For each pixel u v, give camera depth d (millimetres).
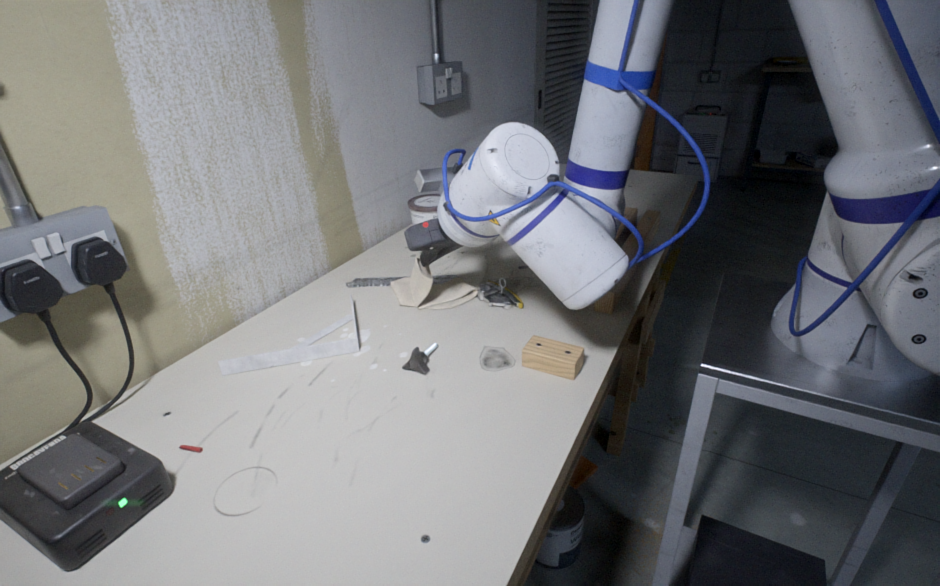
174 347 790
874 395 627
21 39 558
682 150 4159
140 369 749
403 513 526
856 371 657
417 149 1270
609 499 1477
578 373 723
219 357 788
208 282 821
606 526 1399
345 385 716
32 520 475
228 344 820
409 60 1173
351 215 1098
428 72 1187
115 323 705
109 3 625
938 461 1560
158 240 736
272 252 926
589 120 649
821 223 676
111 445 559
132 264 710
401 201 1253
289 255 963
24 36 560
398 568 473
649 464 1587
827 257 664
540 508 525
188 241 777
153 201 719
